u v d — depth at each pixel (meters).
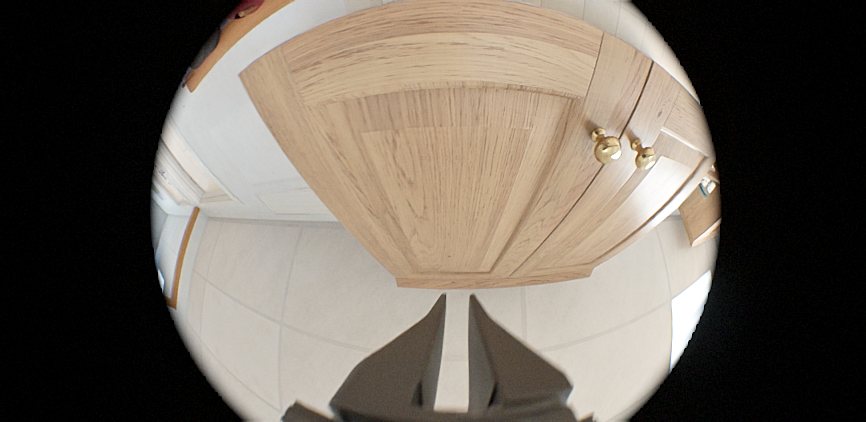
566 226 0.334
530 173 0.231
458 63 0.124
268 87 0.122
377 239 0.407
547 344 0.674
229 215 1.151
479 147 0.198
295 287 0.886
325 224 1.079
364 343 0.743
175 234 1.204
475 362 0.068
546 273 0.644
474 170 0.228
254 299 0.833
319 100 0.147
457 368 0.671
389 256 0.497
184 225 1.262
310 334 0.752
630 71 0.087
